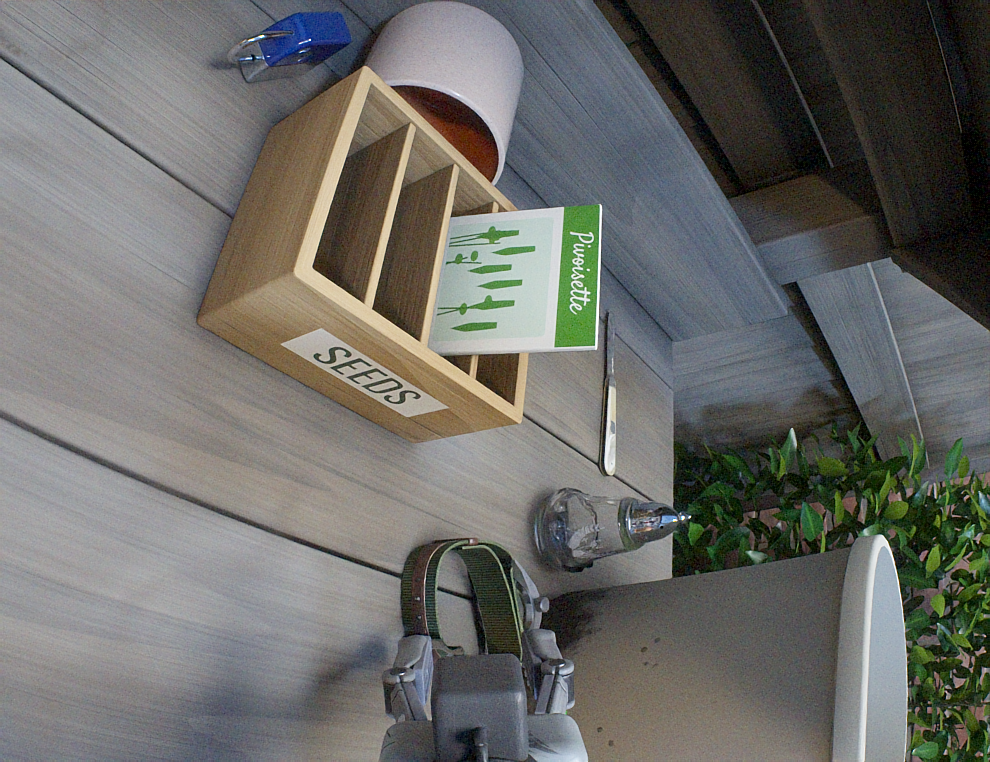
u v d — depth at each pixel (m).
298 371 0.276
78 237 0.213
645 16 0.445
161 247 0.241
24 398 0.189
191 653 0.218
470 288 0.296
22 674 0.166
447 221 0.288
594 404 0.488
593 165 0.449
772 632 0.278
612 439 0.486
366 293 0.242
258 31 0.298
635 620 0.332
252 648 0.239
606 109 0.405
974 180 0.431
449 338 0.287
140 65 0.242
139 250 0.233
